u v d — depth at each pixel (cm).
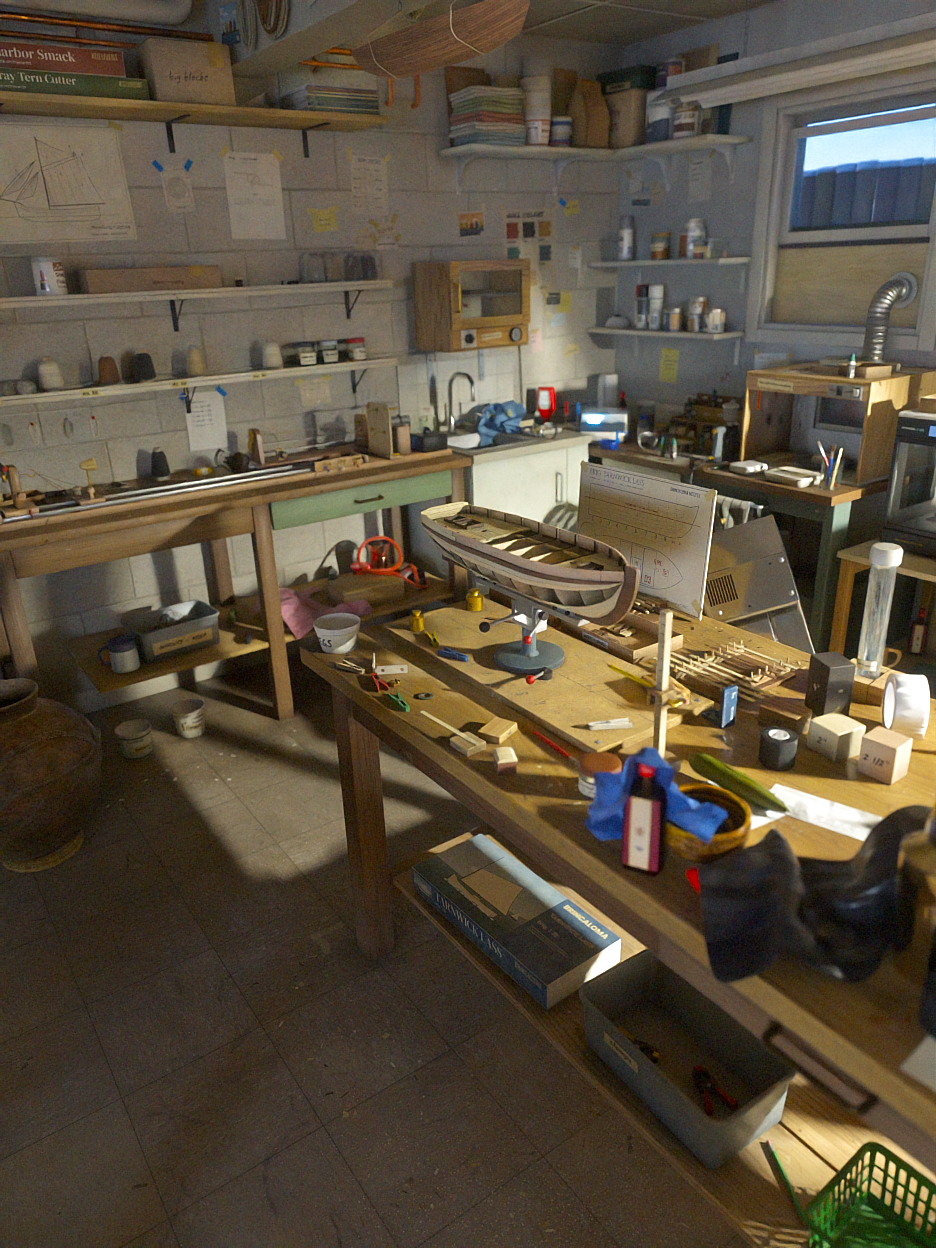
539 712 157.2
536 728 155.6
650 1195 160.0
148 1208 161.2
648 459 355.9
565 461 376.3
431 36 209.2
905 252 321.6
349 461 324.1
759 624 239.8
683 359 410.0
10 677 306.6
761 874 110.7
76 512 275.8
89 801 251.8
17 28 270.8
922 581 341.8
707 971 112.8
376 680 173.8
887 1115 94.5
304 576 381.1
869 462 302.8
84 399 311.2
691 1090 154.0
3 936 228.8
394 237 358.7
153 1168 168.3
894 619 343.2
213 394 335.7
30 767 233.5
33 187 284.2
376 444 339.7
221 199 317.7
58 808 240.7
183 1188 164.4
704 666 170.1
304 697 348.9
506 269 360.3
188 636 311.2
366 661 184.5
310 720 331.0
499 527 182.4
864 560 289.5
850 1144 144.1
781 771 140.0
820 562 305.4
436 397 391.5
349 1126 174.8
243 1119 177.1
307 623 324.3
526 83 351.1
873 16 307.4
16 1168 169.5
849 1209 132.8
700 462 341.5
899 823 110.6
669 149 368.9
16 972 216.8
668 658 133.1
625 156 388.2
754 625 240.3
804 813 129.3
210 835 266.0
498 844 220.5
